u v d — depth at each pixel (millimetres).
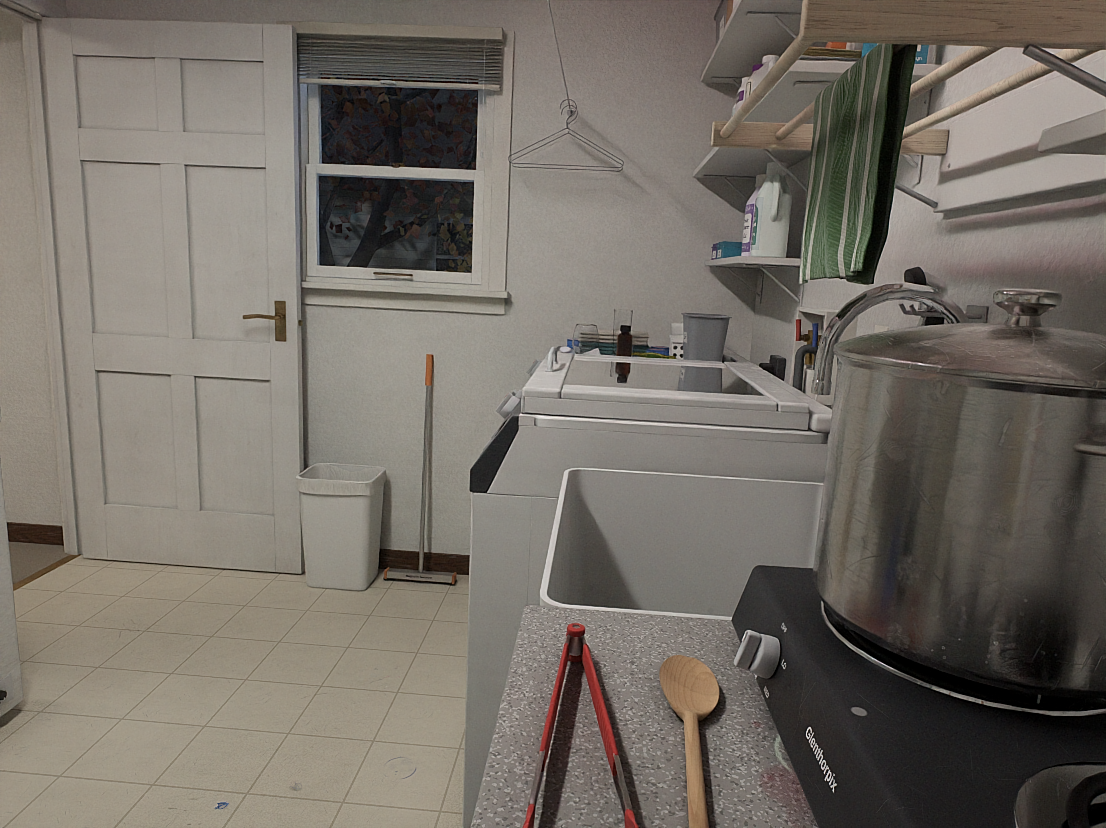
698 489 1333
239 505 2886
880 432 486
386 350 2855
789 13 1872
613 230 2713
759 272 2682
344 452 2943
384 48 2620
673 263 2720
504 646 1490
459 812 1686
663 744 528
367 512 2730
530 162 2688
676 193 2673
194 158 2636
